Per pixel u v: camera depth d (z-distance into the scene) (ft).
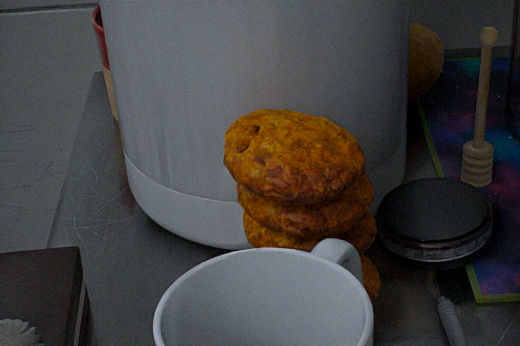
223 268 1.372
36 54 2.882
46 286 1.742
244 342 1.451
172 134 1.870
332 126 1.698
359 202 1.680
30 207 3.177
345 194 1.673
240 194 1.711
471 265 1.919
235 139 1.650
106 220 2.140
